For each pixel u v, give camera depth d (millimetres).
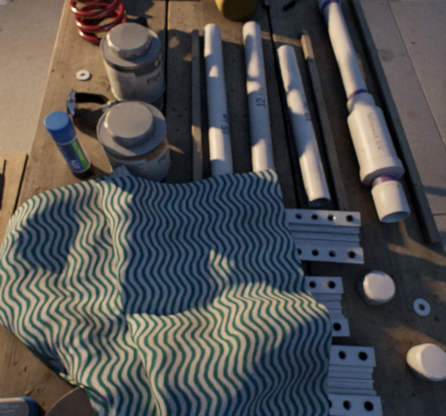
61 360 321
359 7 606
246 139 485
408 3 1876
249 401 292
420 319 388
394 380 360
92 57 539
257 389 295
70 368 306
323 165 472
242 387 290
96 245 388
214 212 407
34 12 1701
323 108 501
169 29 575
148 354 301
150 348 306
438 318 390
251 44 532
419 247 426
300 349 316
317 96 510
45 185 439
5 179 778
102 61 536
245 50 538
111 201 384
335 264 412
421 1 1894
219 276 373
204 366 297
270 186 422
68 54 539
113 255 385
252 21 594
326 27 597
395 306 393
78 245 391
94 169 452
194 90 504
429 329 384
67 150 393
